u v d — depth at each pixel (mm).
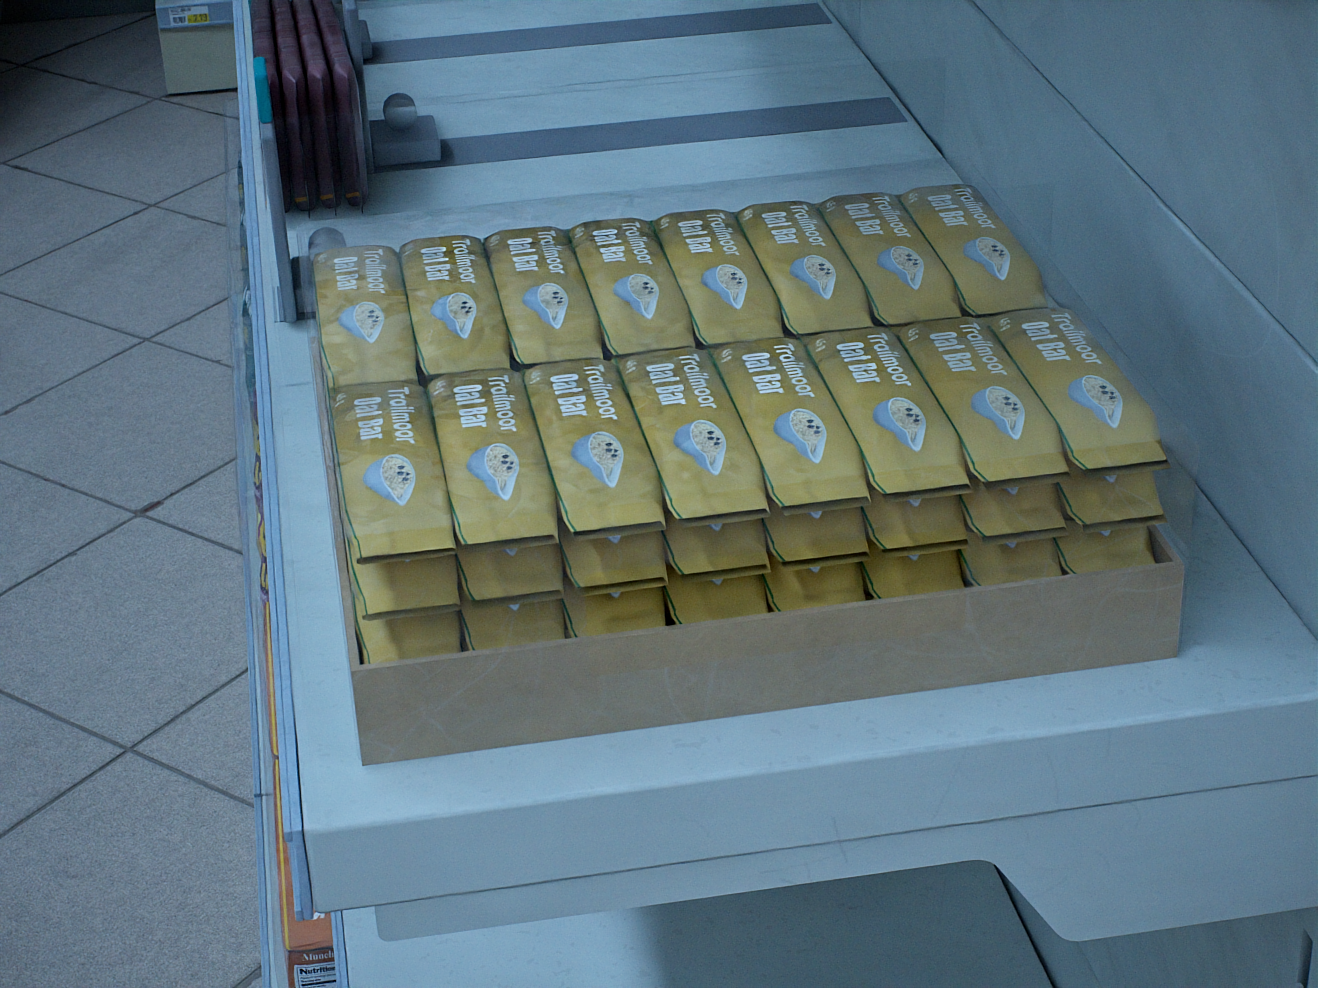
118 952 2050
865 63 1392
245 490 2492
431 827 777
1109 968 1146
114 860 2162
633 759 796
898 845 817
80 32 4255
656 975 1254
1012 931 1275
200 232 3435
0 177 3651
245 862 2153
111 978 2021
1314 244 817
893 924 1284
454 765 797
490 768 795
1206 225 913
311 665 853
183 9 3858
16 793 2258
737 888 814
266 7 1278
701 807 792
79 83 4016
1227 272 901
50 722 2359
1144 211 978
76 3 4313
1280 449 867
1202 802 832
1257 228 864
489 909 800
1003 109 1156
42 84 4018
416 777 792
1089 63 1024
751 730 809
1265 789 834
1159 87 945
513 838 785
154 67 4075
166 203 3536
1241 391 897
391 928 796
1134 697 818
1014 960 1255
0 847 2185
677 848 799
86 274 3317
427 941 1284
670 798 788
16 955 2052
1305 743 825
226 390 2987
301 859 775
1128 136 987
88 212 3515
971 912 1290
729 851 803
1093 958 1170
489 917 801
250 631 2252
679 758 796
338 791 786
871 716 814
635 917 1296
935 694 824
